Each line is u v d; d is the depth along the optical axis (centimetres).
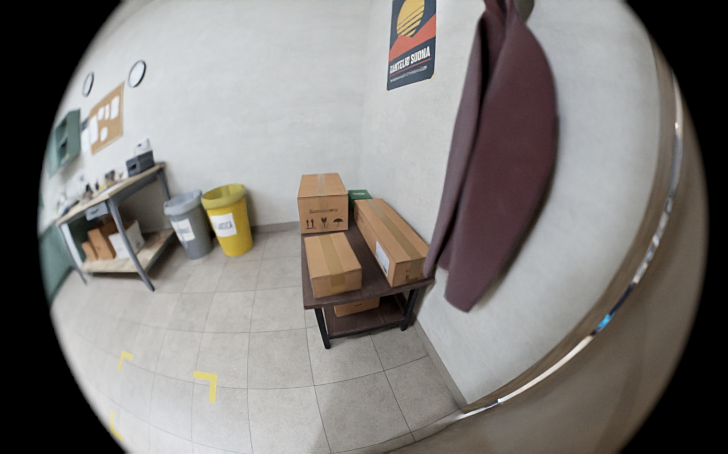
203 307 86.0
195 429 24.0
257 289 109.6
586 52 10.0
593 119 15.8
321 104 135.2
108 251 57.1
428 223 78.5
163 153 97.3
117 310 44.9
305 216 92.5
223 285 106.0
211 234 150.4
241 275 117.7
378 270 76.9
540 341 30.0
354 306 85.8
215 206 107.6
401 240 75.5
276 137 136.2
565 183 25.6
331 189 98.6
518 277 39.0
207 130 109.7
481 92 36.5
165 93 72.9
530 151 24.3
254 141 130.9
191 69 75.6
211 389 46.4
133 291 67.8
